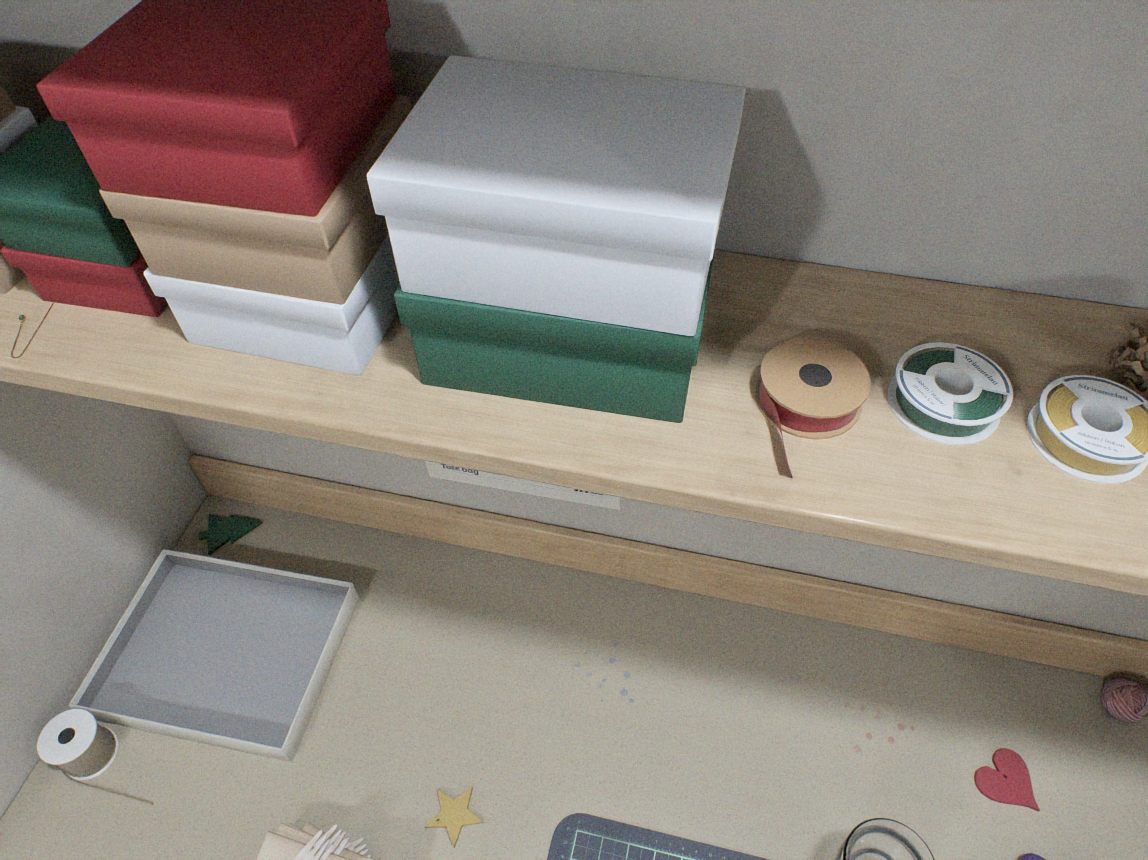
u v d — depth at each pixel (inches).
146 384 20.29
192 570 38.36
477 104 17.21
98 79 15.61
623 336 17.36
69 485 32.22
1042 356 20.62
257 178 16.23
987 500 17.86
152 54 16.23
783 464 18.53
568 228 15.40
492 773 32.57
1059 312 21.64
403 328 21.48
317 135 16.23
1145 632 32.67
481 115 16.92
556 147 16.14
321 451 36.74
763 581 35.35
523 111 17.01
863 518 17.59
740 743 33.22
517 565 38.56
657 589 37.69
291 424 19.74
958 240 21.57
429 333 18.73
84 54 16.26
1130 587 17.04
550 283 16.71
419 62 21.30
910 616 34.74
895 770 32.50
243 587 37.77
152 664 35.43
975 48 17.97
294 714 33.98
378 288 20.41
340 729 33.73
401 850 30.82
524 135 16.42
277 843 29.59
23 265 21.12
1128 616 32.14
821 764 32.67
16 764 32.03
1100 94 18.08
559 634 36.32
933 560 32.33
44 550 31.54
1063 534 17.29
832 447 18.83
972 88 18.61
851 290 22.27
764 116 20.24
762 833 31.08
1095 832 30.99
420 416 19.54
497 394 19.88
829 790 32.04
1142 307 21.80
